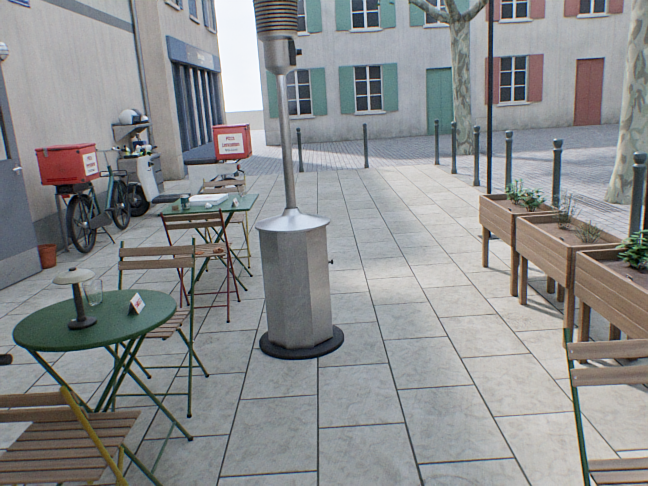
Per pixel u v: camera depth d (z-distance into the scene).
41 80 6.160
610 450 2.294
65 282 1.978
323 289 3.321
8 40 5.545
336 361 3.226
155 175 8.809
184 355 3.430
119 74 8.621
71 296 4.689
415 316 3.803
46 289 4.928
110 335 1.973
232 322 3.903
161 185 9.101
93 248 6.321
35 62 6.053
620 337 3.174
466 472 2.220
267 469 2.312
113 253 6.033
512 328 3.521
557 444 2.355
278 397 2.876
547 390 2.777
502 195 4.656
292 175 3.251
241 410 2.771
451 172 10.271
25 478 1.611
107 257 5.880
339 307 4.059
